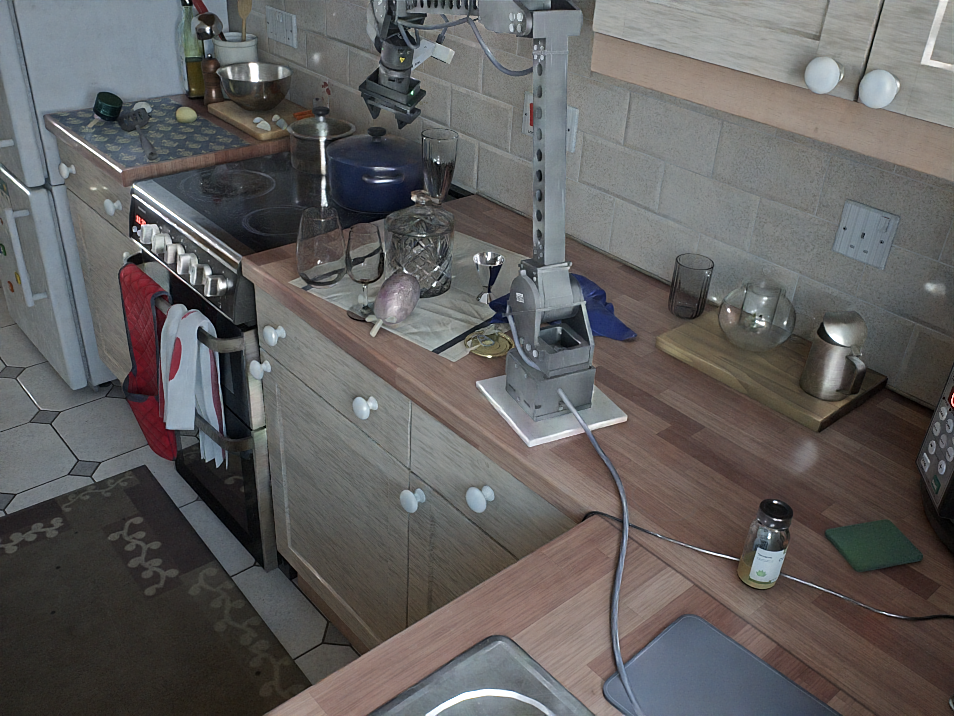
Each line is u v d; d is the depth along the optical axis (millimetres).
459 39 1920
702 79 1147
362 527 1717
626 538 1079
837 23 986
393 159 1892
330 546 1863
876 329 1402
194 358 1809
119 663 1978
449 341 1464
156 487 2482
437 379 1367
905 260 1332
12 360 2996
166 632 2058
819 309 1466
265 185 2034
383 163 1878
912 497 1186
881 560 1068
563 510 1175
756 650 952
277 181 2059
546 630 959
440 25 1333
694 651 941
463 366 1403
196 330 1775
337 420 1642
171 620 2088
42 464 2550
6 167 2545
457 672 904
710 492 1172
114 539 2303
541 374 1251
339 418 1633
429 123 2087
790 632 976
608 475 1191
